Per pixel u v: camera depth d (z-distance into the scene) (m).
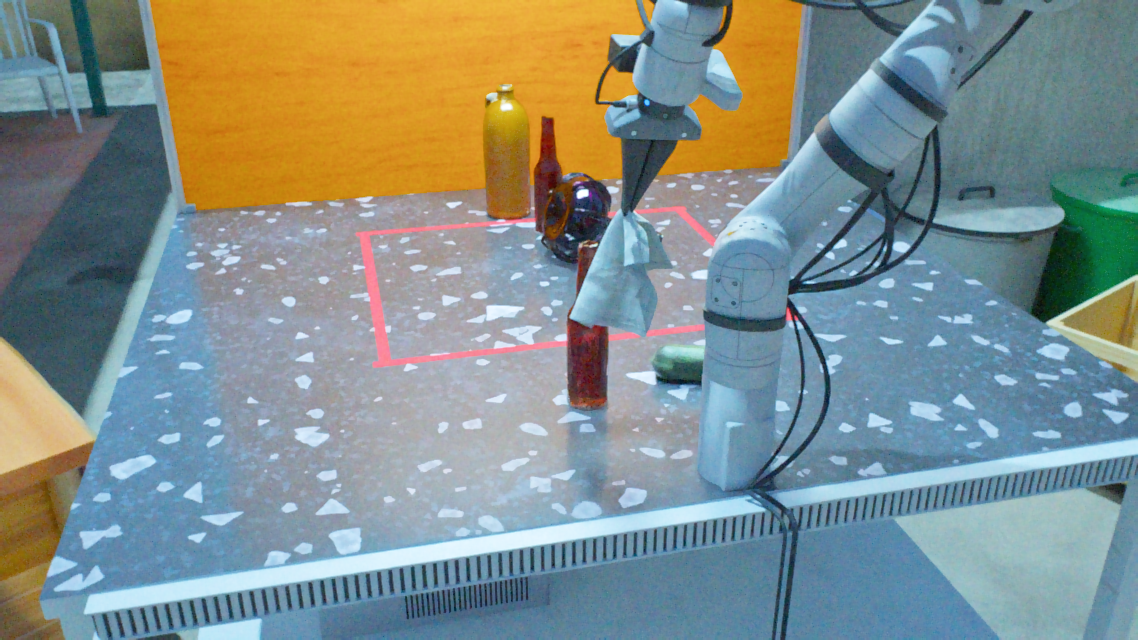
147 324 1.661
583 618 1.890
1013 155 3.243
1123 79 3.219
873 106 1.007
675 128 1.087
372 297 1.757
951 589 1.959
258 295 1.768
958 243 2.805
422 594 1.842
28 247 4.352
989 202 2.923
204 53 2.065
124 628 1.051
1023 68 3.115
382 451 1.303
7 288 3.939
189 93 2.091
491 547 1.126
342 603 1.102
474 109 2.246
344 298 1.754
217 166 2.168
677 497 1.207
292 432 1.347
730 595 1.946
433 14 2.138
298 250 1.969
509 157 2.063
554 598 1.941
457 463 1.277
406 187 2.286
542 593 1.908
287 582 1.074
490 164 2.081
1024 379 1.472
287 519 1.171
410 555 1.114
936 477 1.248
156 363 1.533
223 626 1.875
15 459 1.626
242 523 1.164
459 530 1.150
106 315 3.702
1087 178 3.141
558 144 2.327
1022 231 2.746
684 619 1.886
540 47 2.221
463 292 1.776
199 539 1.137
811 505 1.207
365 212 2.176
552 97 2.276
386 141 2.231
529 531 1.153
